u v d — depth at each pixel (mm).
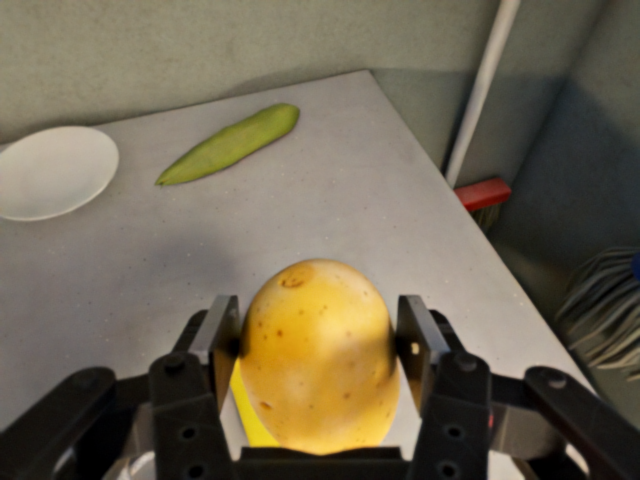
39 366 330
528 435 98
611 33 607
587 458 82
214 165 431
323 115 501
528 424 97
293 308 122
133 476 285
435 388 95
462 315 348
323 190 432
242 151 442
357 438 136
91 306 360
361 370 125
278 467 76
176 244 396
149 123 498
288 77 535
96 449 97
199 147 424
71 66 446
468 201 812
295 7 470
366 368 126
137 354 334
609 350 656
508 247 971
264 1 455
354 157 459
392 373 138
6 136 482
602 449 79
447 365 104
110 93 480
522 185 869
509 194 831
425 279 369
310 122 494
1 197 415
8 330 348
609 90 632
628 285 597
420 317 128
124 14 424
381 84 589
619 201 665
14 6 391
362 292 128
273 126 452
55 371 328
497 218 908
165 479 67
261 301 131
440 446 73
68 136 464
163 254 389
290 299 124
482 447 73
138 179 446
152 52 460
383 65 566
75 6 406
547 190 806
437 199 422
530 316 346
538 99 718
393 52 555
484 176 847
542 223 843
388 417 144
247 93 534
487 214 885
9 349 339
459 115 687
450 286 364
